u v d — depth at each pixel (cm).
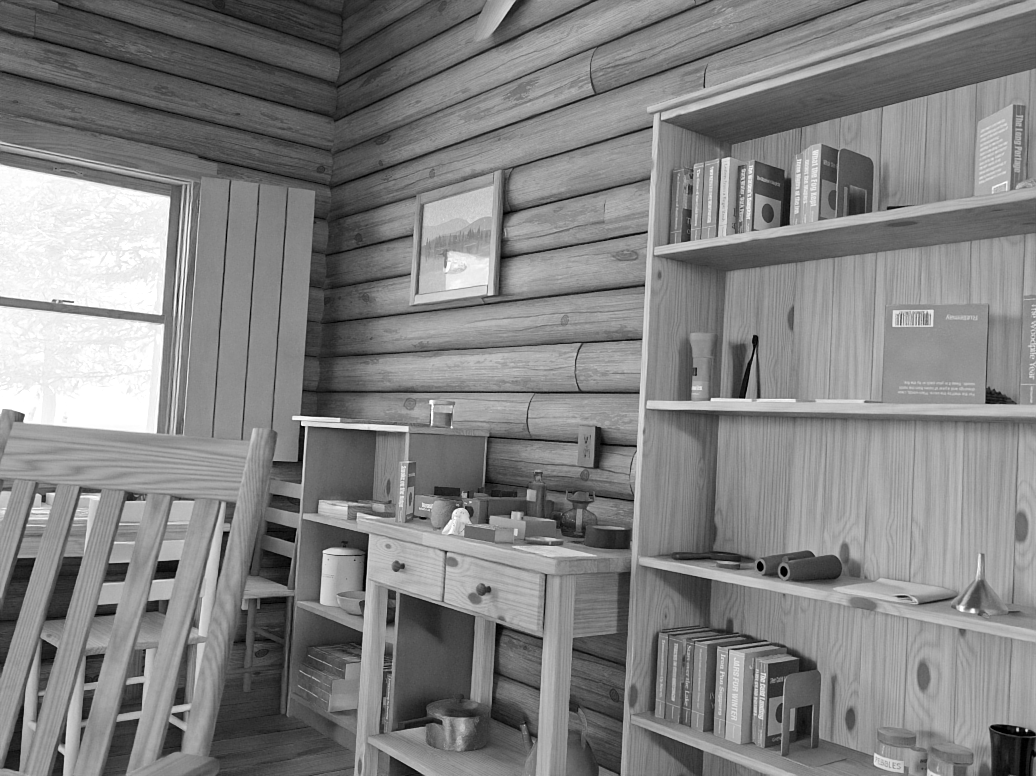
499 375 327.0
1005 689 185.4
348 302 414.7
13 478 150.5
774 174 221.5
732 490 240.2
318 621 367.2
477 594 243.6
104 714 133.9
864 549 210.9
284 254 399.6
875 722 205.9
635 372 276.3
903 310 186.3
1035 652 181.6
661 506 232.8
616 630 235.5
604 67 296.3
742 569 214.3
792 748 206.9
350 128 424.2
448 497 294.2
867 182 206.8
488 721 284.7
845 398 217.1
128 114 381.4
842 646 213.3
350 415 406.3
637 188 282.0
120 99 382.0
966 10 172.3
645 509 229.6
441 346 359.8
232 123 408.6
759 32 252.8
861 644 209.9
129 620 137.6
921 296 204.6
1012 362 188.8
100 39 374.7
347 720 329.8
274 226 398.6
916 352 184.7
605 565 228.6
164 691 132.7
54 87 366.7
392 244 390.9
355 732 321.6
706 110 223.9
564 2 315.3
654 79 279.8
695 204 227.7
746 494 236.7
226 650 132.4
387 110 400.3
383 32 408.1
